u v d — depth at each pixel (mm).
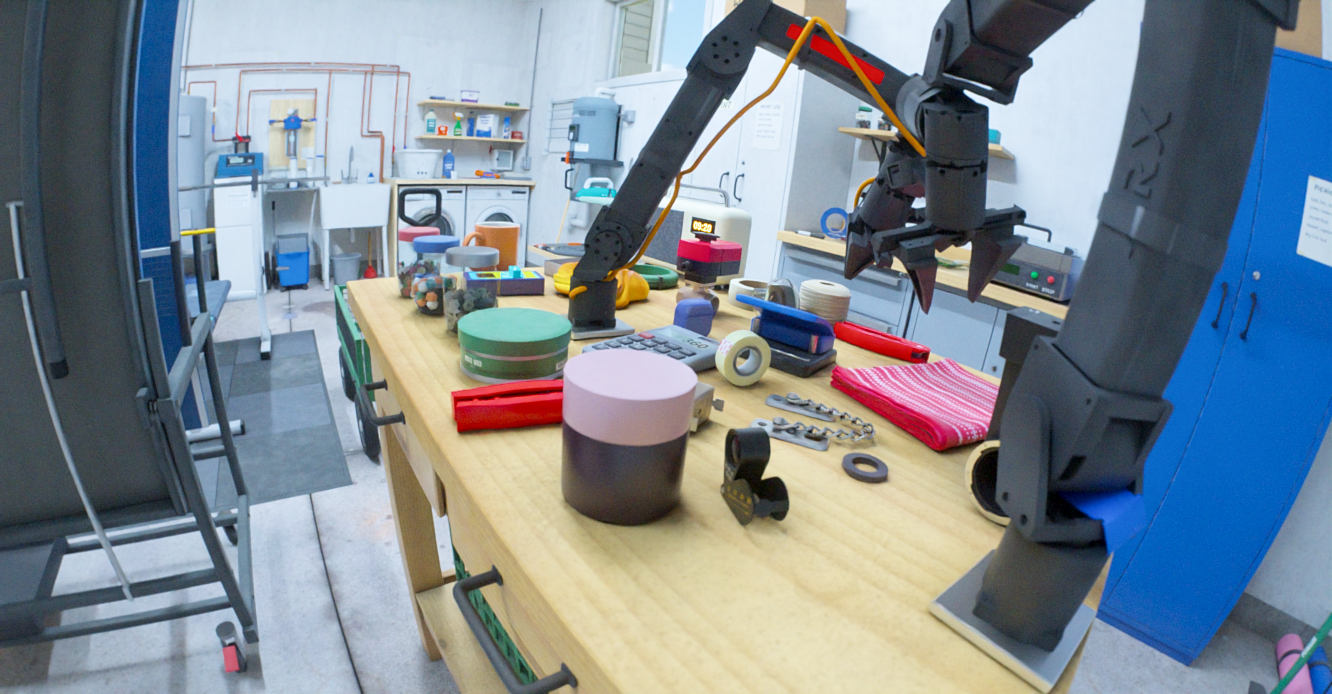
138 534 927
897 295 1729
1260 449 830
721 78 546
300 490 1498
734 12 502
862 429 455
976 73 334
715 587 267
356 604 1131
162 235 851
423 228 734
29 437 497
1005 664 208
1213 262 147
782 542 309
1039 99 1542
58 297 503
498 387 424
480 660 824
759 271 2220
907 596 265
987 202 1803
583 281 632
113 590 607
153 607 878
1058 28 252
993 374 1498
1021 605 214
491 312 541
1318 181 615
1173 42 126
